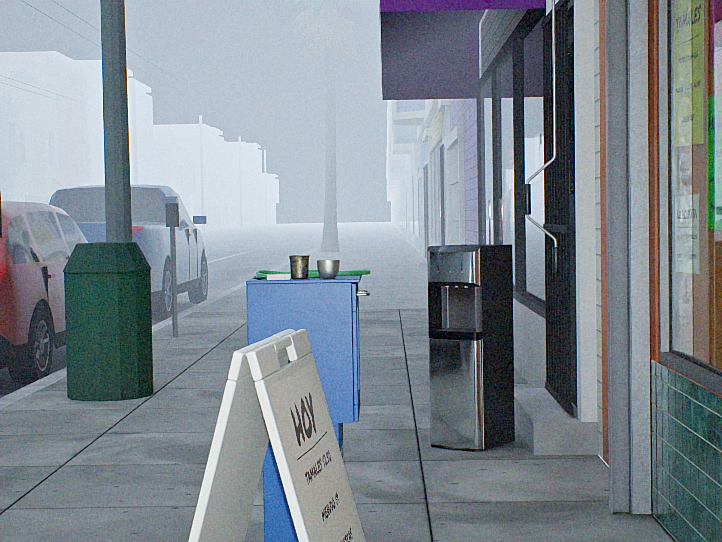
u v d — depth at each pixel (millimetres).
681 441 4544
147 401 8451
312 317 4365
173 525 5031
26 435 7205
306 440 3243
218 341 12449
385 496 5477
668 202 4868
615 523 4941
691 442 4395
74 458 6483
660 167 4870
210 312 16273
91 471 6140
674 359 4673
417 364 10255
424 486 5692
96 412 8012
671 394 4689
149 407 8181
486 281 6476
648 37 4991
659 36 4847
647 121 5007
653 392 5005
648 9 4984
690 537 4437
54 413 8004
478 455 6366
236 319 15086
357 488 5647
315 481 3218
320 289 4360
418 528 4912
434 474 5921
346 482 3552
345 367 4371
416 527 4928
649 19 4968
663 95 4857
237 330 13619
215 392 8825
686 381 4450
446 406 6534
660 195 4875
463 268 6438
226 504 3263
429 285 6605
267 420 3003
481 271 6434
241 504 3461
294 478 3033
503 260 6618
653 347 4989
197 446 6755
